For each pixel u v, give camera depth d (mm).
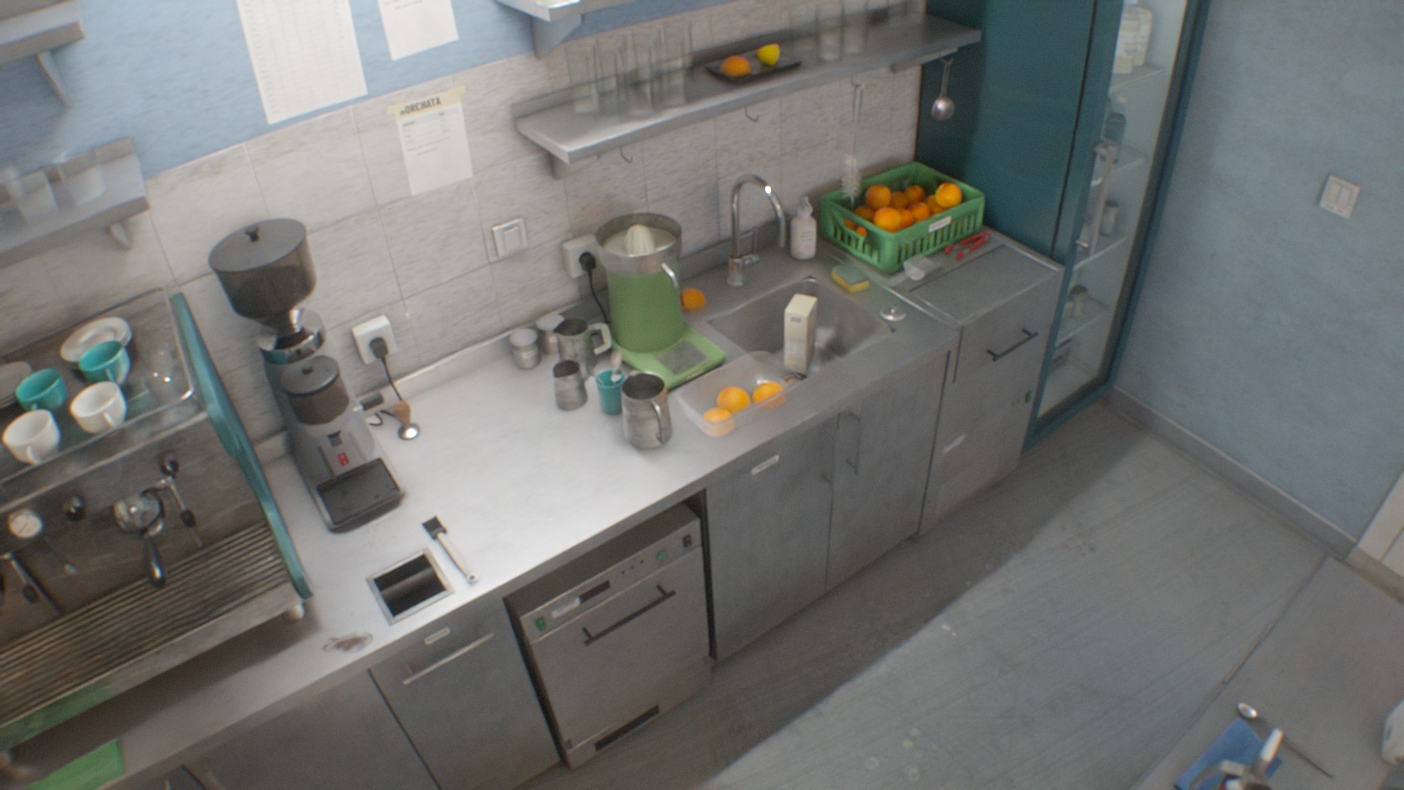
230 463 1513
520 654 1834
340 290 1862
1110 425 3204
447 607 1606
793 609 2473
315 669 1498
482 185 1948
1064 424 3223
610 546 1919
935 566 2742
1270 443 2720
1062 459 3079
